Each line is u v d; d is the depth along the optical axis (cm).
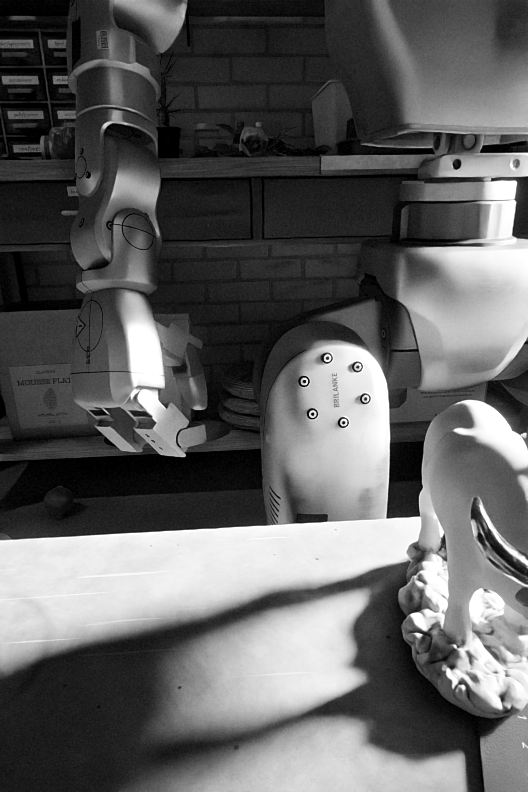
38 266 180.4
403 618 21.9
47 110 157.5
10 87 151.9
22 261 179.4
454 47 32.7
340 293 190.9
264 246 183.5
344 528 27.8
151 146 42.6
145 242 39.0
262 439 41.0
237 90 166.5
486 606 21.0
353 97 41.2
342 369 38.0
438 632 19.1
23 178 114.7
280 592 23.4
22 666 19.9
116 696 18.7
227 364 197.3
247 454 178.1
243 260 184.8
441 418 22.2
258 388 42.1
